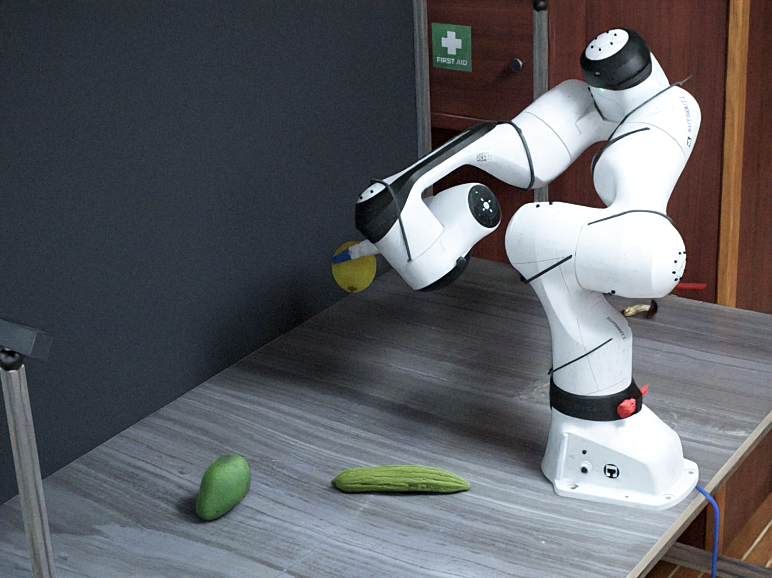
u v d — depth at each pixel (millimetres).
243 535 2022
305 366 2508
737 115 2811
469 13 2895
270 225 2542
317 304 2705
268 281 2567
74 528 2056
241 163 2445
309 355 2548
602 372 2036
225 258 2455
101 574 1947
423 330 2624
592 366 2033
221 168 2404
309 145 2595
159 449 2259
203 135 2351
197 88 2318
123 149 2203
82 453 2247
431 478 2088
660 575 3168
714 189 2898
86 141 2135
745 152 2895
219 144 2388
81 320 2194
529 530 2003
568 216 2003
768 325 2580
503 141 2213
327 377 2465
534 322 2635
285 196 2564
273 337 2609
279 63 2482
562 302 2025
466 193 2197
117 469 2207
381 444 2244
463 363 2493
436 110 3018
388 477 2091
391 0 2728
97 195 2174
